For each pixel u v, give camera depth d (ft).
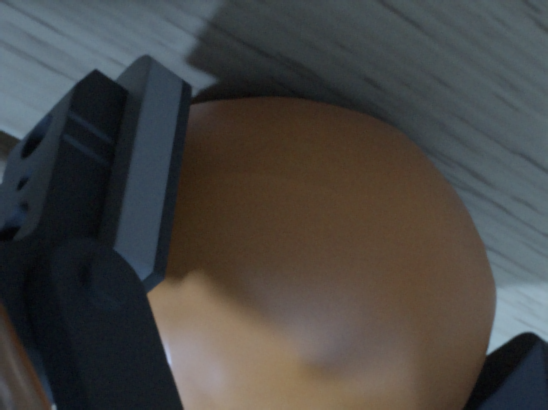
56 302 0.412
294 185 0.538
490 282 0.600
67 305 0.413
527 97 0.620
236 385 0.529
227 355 0.526
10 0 0.575
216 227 0.531
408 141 0.596
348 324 0.530
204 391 0.532
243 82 0.620
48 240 0.449
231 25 0.585
